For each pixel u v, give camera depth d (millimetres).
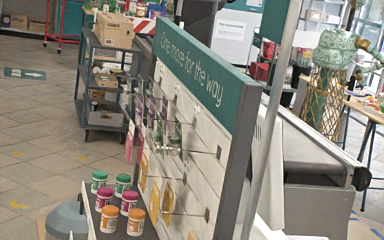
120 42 5276
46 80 7394
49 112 6185
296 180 3886
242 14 10052
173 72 1932
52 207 4146
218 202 1486
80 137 5607
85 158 5117
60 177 4652
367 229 4673
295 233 3225
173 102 1967
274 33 1575
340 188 3236
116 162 5144
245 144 1364
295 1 1469
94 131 5840
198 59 1681
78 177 4707
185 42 1824
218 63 1515
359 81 5230
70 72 8010
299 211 3187
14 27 9720
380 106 5135
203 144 1637
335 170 3206
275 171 1638
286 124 3842
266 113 1559
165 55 2052
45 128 5690
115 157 5255
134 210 1991
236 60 10282
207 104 1572
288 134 3625
